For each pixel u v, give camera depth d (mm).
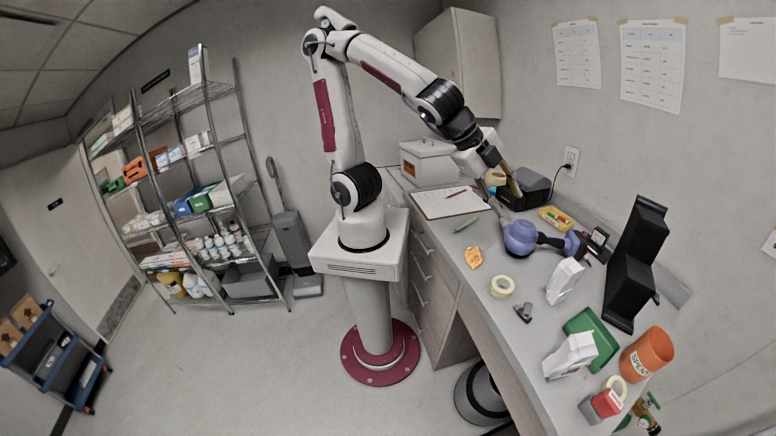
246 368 975
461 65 722
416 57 1078
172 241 1263
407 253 1087
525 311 319
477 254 495
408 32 1013
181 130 997
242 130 1154
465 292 499
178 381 743
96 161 1488
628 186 309
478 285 417
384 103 1248
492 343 370
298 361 1061
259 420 678
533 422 184
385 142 1381
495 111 847
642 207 212
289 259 1483
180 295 1281
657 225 153
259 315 1380
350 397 858
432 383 882
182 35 661
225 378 878
